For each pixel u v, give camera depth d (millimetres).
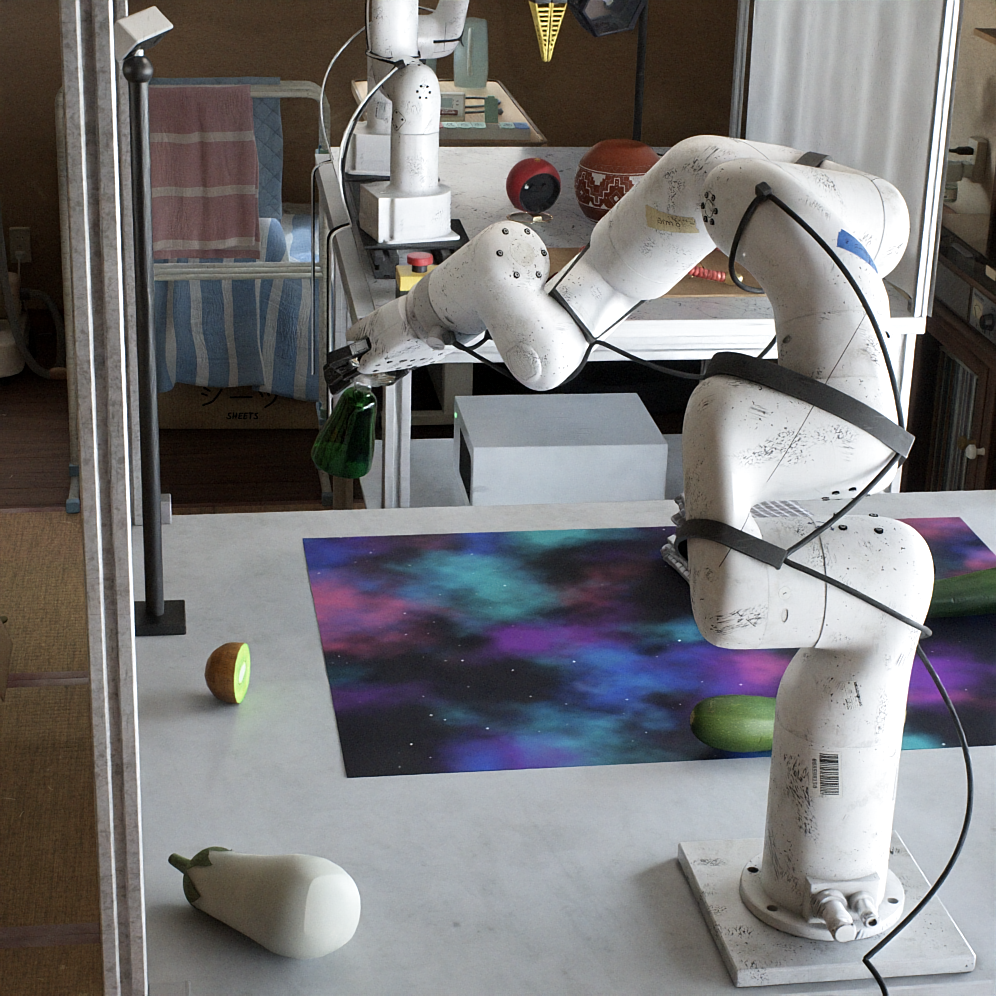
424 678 2009
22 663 4072
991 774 1865
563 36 5928
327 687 1988
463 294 1936
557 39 5928
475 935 1609
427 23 3897
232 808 1776
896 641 1515
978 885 1694
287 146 5934
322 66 5865
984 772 1868
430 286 1975
